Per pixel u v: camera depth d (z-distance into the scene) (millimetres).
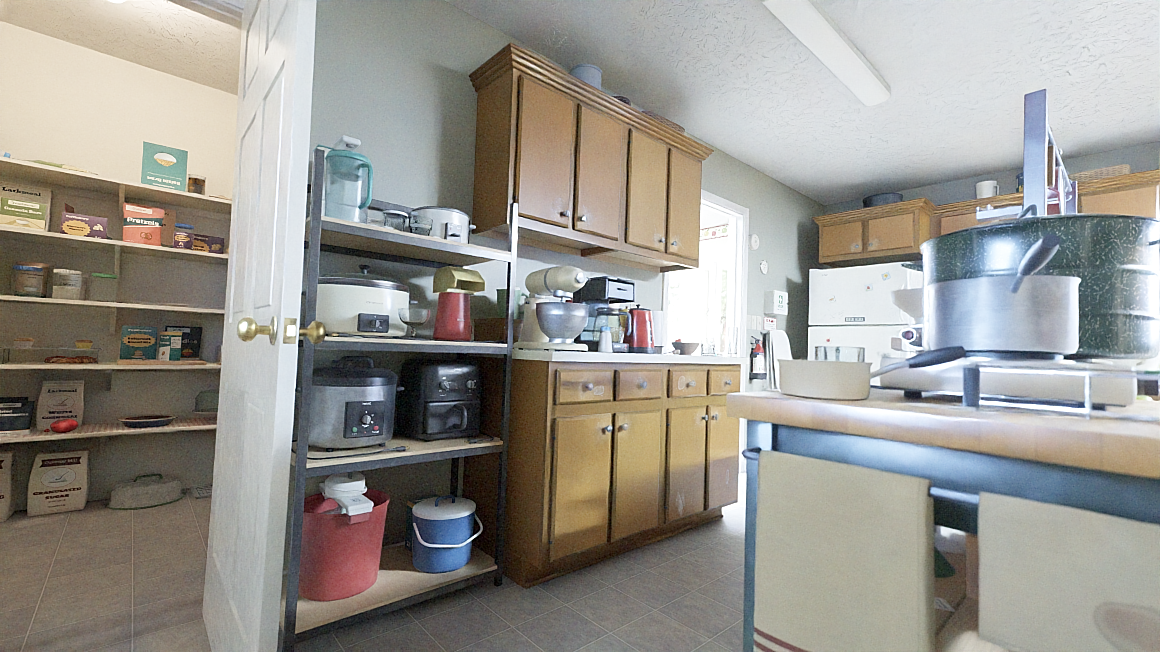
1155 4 2164
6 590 1799
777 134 3470
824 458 710
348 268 1963
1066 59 2550
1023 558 495
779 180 4366
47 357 2562
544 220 2220
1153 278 894
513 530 1972
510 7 2278
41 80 2657
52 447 2670
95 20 2522
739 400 779
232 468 1410
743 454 731
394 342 1646
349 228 1553
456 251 1798
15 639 1518
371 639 1548
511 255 1959
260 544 1060
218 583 1444
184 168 2822
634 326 2368
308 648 1496
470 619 1675
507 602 1793
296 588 1451
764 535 688
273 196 1184
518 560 1936
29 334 2618
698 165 3014
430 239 1734
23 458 2604
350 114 1974
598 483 2003
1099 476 513
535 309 2107
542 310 1942
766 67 2677
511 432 2020
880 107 3063
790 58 2591
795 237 4600
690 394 2428
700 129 3430
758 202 4145
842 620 614
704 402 2542
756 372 3986
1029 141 1221
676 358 2327
